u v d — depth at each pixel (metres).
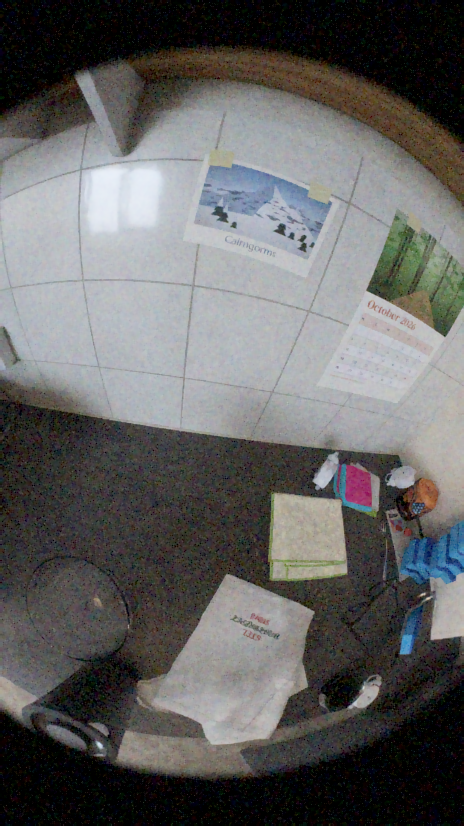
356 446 0.481
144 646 0.185
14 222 0.132
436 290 0.177
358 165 0.095
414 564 0.251
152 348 0.305
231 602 0.252
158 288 0.237
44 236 0.163
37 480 0.313
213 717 0.096
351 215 0.146
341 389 0.344
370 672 0.133
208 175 0.134
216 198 0.155
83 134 0.068
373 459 0.482
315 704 0.106
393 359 0.283
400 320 0.230
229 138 0.099
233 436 0.457
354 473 0.423
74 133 0.062
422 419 0.390
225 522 0.341
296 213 0.159
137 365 0.330
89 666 0.118
